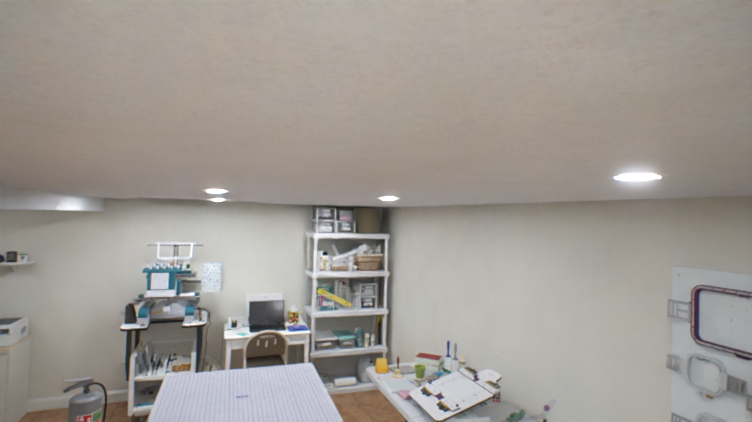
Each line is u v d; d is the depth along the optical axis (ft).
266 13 0.836
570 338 8.082
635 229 6.892
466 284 11.528
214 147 2.572
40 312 13.806
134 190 8.408
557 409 8.335
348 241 17.313
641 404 6.708
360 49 1.002
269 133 2.077
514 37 0.915
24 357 13.251
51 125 2.032
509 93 1.319
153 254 14.918
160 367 13.824
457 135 2.002
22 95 1.504
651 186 4.454
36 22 0.909
